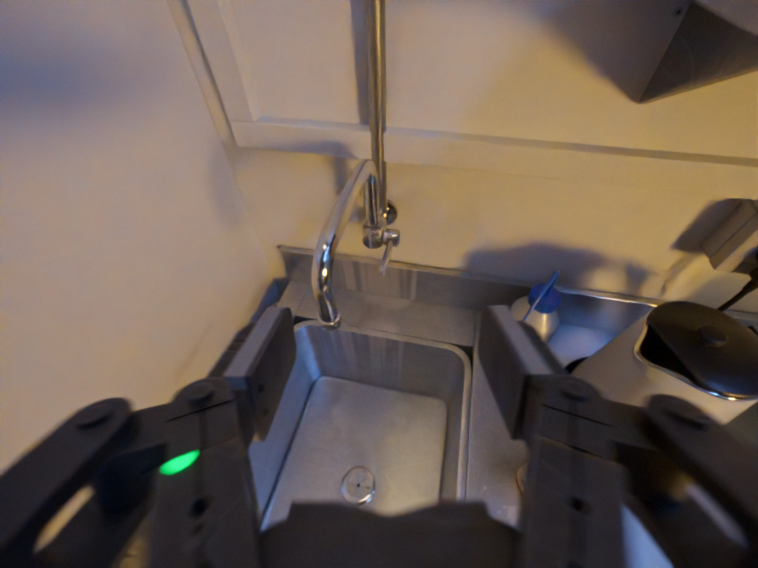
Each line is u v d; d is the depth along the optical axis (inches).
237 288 24.37
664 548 2.57
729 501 2.09
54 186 12.06
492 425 20.39
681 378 13.53
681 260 19.81
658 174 15.67
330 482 25.95
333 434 28.31
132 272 15.67
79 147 12.67
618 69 13.80
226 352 3.74
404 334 24.73
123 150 14.36
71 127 12.31
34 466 2.26
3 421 11.61
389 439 28.02
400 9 13.83
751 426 20.21
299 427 28.69
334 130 17.44
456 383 25.81
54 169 11.98
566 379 3.01
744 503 2.01
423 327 25.12
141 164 15.29
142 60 14.59
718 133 14.74
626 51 13.33
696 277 20.47
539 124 15.97
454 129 16.99
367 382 31.12
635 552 16.38
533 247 21.38
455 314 25.87
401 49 14.88
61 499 2.16
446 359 25.05
